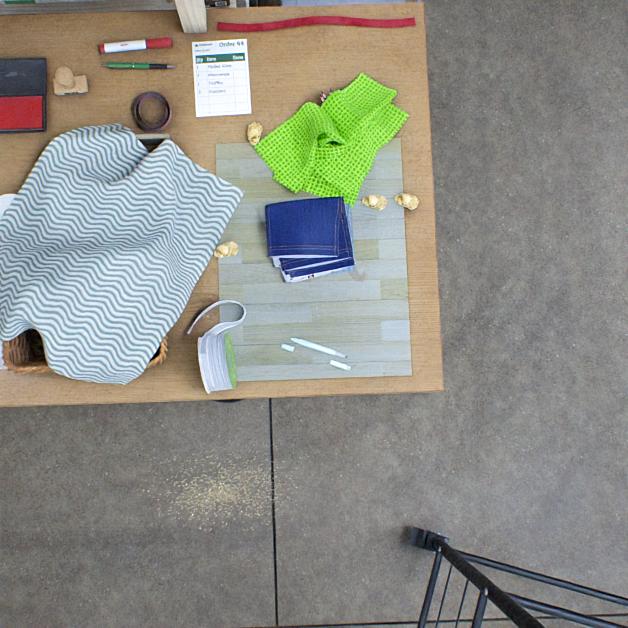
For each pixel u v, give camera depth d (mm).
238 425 2615
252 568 2570
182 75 1799
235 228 1762
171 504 2588
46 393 1726
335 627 2553
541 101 2731
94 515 2583
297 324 1742
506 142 2715
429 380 1735
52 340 1604
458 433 2617
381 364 1734
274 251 1730
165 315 1645
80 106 1790
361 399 2626
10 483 2591
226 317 1742
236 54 1804
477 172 2704
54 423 2611
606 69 2743
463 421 2621
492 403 2627
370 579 2569
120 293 1652
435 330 1745
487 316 2656
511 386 2633
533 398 2630
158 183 1719
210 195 1769
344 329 1741
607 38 2755
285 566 2571
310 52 1806
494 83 2736
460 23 2756
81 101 1791
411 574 2571
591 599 2567
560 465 2609
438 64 2741
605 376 2639
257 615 2555
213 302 1748
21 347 1690
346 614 2557
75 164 1734
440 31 2753
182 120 1788
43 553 2570
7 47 1803
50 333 1598
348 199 1768
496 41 2751
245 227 1762
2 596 2556
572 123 2724
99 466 2598
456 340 2647
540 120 2724
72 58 1801
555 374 2638
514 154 2711
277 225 1730
